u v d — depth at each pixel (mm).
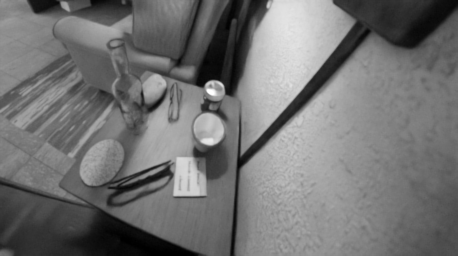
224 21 2113
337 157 141
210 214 282
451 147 70
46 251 114
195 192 306
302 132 207
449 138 71
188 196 303
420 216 72
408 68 102
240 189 363
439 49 86
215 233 258
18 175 606
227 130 438
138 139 385
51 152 712
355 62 154
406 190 82
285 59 330
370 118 121
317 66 216
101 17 1340
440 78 82
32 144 720
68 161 697
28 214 165
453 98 74
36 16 1741
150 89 443
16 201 183
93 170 310
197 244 243
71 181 289
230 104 515
